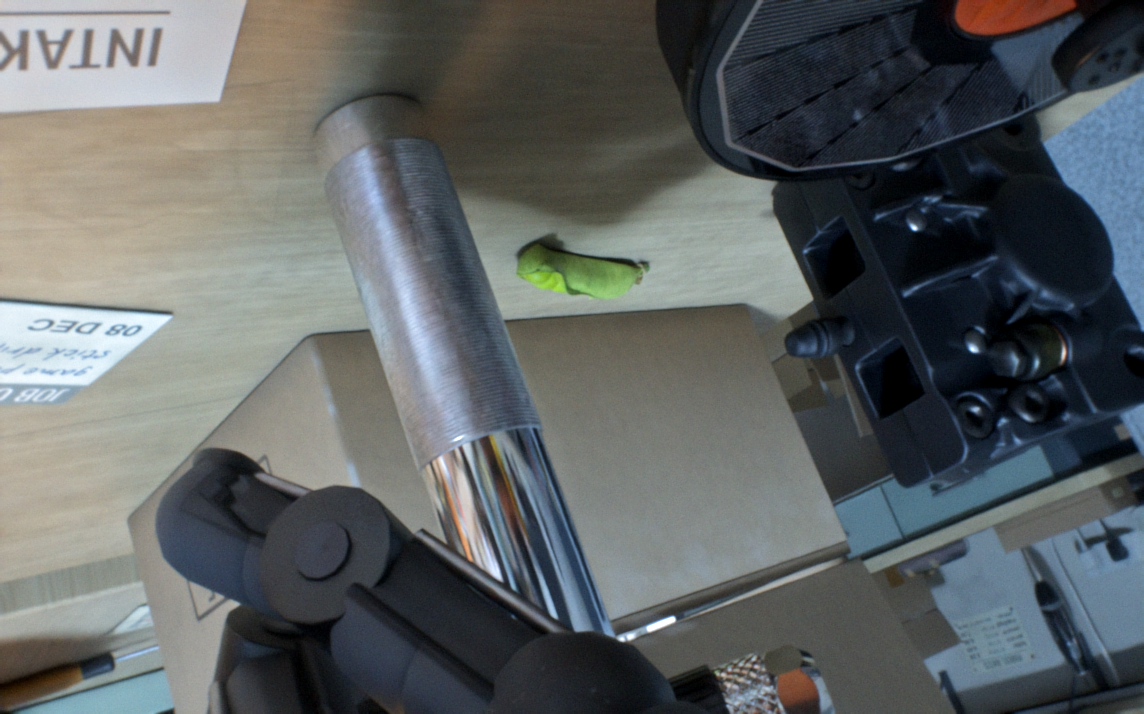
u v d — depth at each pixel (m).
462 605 0.103
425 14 0.216
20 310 0.263
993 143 0.350
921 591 2.716
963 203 0.337
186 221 0.256
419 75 0.235
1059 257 0.332
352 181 0.230
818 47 0.207
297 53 0.213
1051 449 2.153
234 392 0.368
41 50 0.175
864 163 0.274
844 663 0.415
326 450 0.340
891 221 0.341
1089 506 2.194
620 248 0.373
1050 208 0.339
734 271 0.444
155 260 0.267
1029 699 2.929
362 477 0.332
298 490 0.119
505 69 0.245
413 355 0.219
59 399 0.318
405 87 0.237
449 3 0.215
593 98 0.271
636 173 0.321
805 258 0.363
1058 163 0.891
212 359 0.336
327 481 0.341
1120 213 0.862
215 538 0.113
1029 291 0.327
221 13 0.182
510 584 0.206
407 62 0.229
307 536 0.108
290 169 0.251
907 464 0.340
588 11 0.235
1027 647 2.913
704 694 0.201
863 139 0.259
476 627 0.101
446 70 0.237
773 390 0.476
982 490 2.281
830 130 0.246
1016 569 2.915
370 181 0.228
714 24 0.186
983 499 2.282
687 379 0.445
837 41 0.207
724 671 0.206
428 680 0.098
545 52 0.244
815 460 3.401
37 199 0.227
